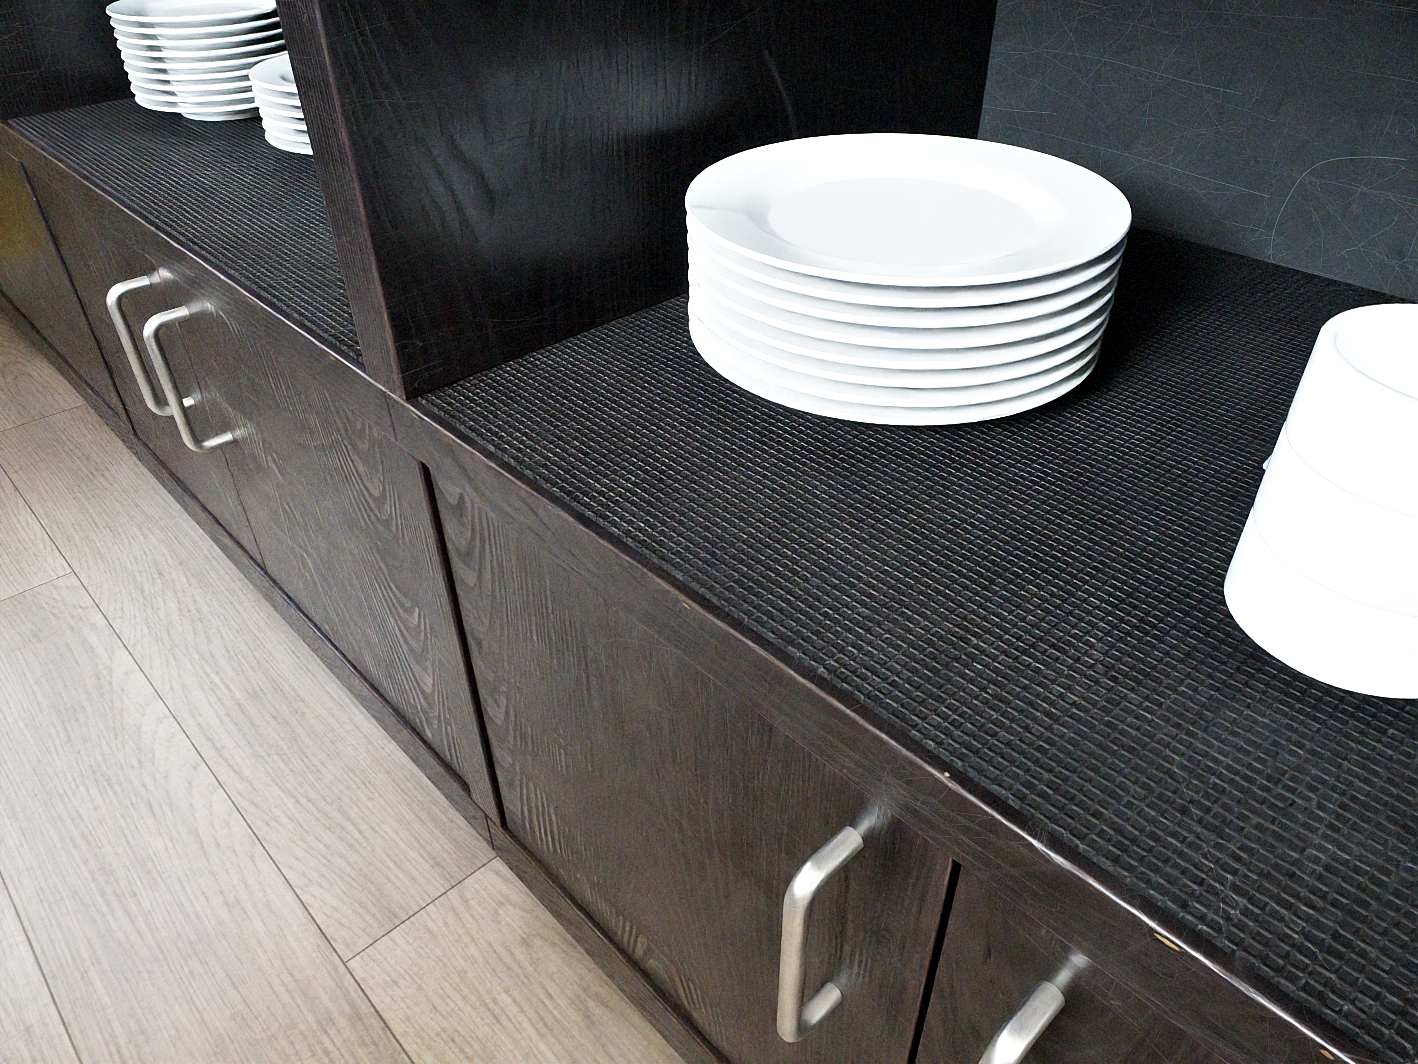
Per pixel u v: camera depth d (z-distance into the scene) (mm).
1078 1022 317
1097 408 482
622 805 528
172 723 1065
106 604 1223
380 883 905
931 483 432
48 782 1003
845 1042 450
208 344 748
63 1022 807
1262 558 327
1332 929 263
